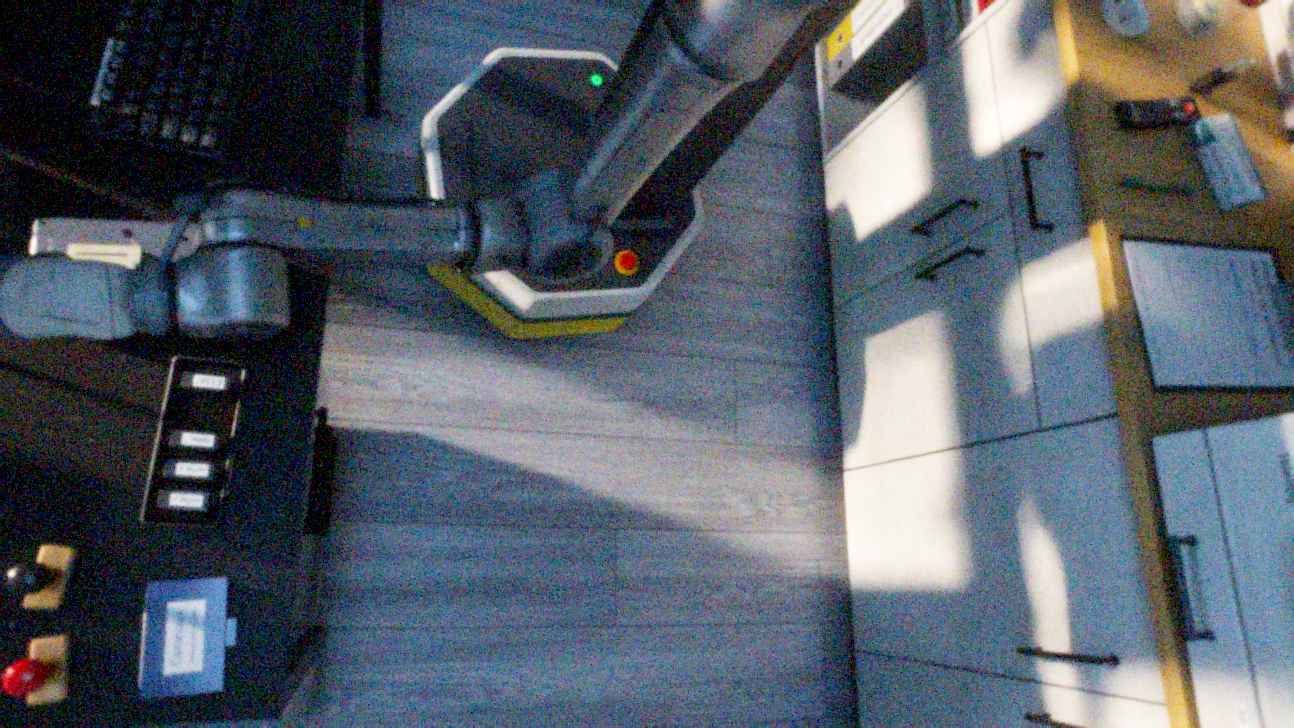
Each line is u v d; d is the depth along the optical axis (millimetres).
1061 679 1123
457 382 1575
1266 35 1331
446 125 1425
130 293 649
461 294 1562
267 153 829
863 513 1624
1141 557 1001
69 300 625
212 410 737
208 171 806
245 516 737
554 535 1556
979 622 1285
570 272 859
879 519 1569
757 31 620
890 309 1595
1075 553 1119
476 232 816
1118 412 1051
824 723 1626
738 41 626
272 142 833
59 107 778
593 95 1535
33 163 758
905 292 1552
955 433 1380
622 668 1531
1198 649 932
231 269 675
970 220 1389
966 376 1366
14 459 693
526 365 1627
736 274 1834
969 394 1355
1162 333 1075
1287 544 851
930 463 1437
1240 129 1247
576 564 1555
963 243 1402
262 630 717
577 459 1609
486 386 1590
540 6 1857
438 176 1397
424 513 1493
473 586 1486
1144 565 996
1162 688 981
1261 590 872
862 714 1565
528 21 1837
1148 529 995
